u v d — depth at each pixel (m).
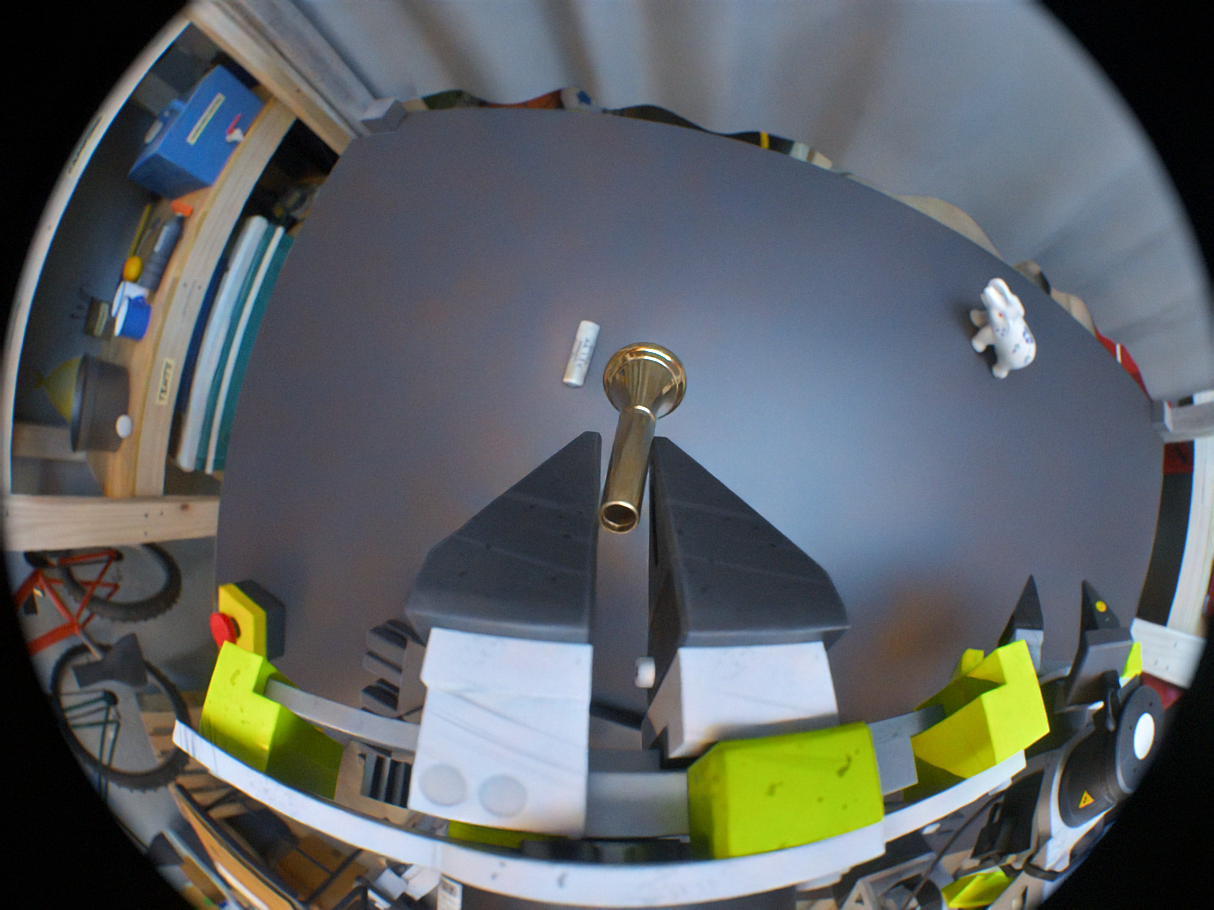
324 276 0.389
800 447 0.333
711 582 0.065
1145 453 0.268
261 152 0.577
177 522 0.628
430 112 0.389
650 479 0.106
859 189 0.335
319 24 0.214
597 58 0.291
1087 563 0.284
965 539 0.311
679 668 0.058
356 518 0.370
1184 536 0.375
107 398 0.431
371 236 0.384
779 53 0.237
